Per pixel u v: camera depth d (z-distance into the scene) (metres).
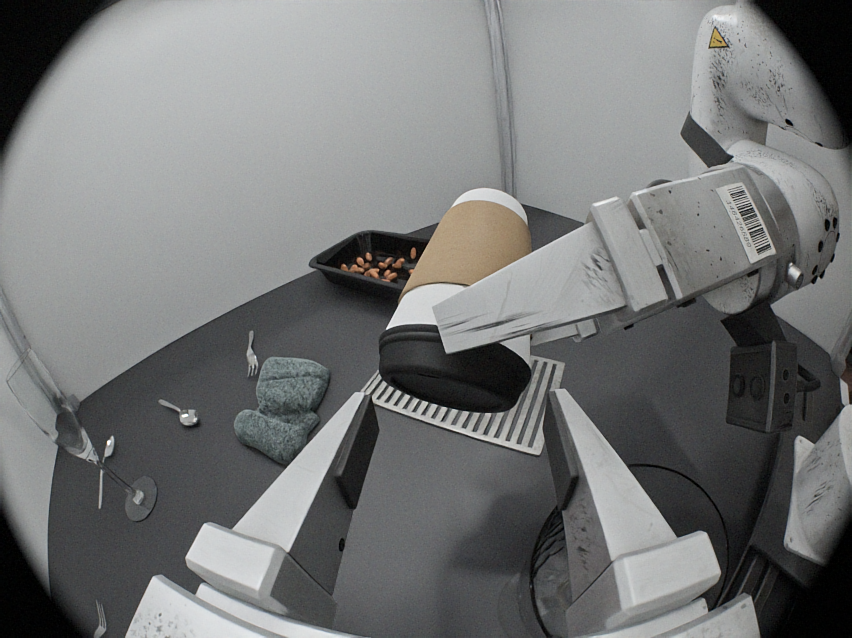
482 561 0.207
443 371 0.110
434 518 0.242
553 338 0.168
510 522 0.230
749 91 0.073
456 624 0.167
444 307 0.107
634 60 0.369
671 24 0.253
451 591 0.190
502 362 0.114
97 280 0.354
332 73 0.449
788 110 0.053
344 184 0.582
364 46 0.446
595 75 0.457
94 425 0.335
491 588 0.188
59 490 0.217
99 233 0.327
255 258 0.545
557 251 0.091
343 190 0.587
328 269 0.508
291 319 0.501
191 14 0.230
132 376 0.432
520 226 0.150
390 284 0.443
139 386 0.408
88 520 0.198
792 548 0.081
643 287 0.076
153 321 0.460
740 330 0.107
